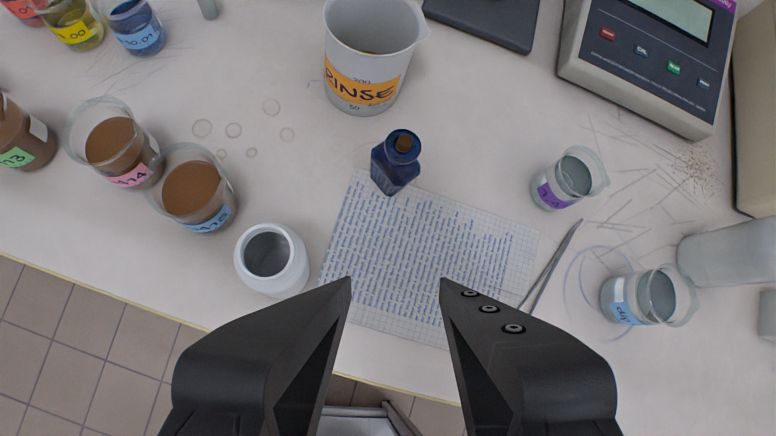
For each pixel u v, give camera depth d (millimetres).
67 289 1066
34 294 1045
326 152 339
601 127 396
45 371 1008
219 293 302
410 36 301
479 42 391
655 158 401
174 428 65
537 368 71
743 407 359
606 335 348
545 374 69
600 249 365
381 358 312
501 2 389
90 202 298
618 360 345
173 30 340
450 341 127
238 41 348
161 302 293
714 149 423
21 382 989
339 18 297
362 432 990
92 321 1062
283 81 347
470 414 103
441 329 324
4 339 1003
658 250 377
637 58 369
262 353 76
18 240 281
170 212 264
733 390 361
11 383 983
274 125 337
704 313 373
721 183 413
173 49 336
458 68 380
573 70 372
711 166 416
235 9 355
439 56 379
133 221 301
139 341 1076
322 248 323
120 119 271
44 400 991
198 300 298
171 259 300
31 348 1013
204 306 298
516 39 381
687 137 402
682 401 348
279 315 98
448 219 344
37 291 1048
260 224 233
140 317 1090
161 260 299
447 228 342
